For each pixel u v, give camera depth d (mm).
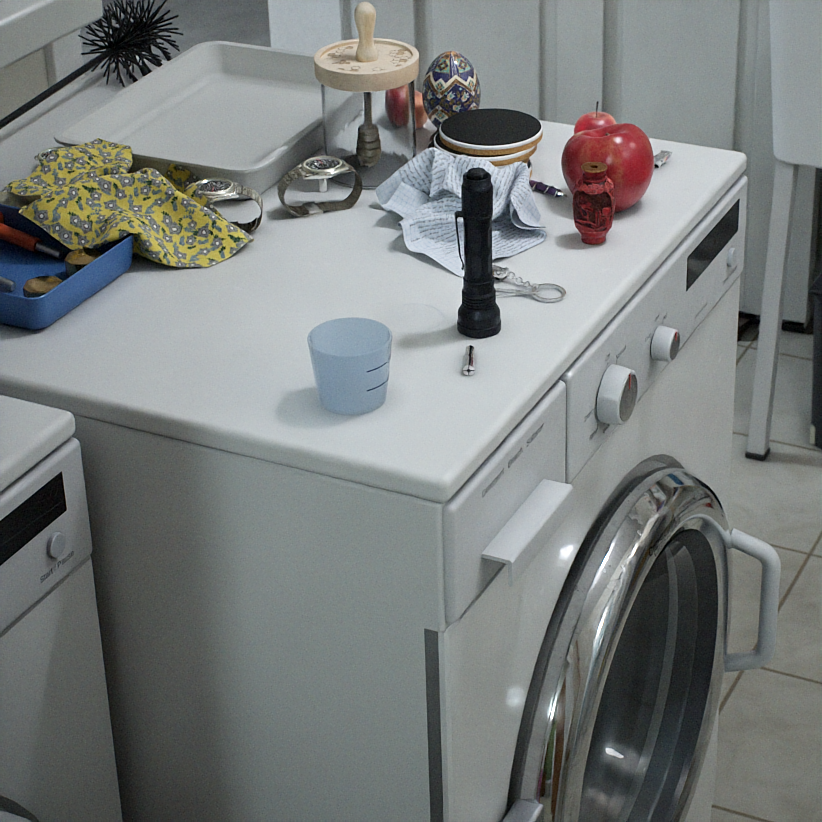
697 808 2347
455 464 1508
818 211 3718
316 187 1968
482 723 1652
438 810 1632
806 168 3646
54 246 1839
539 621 1732
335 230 1879
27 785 1625
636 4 3645
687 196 1939
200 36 5317
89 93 2201
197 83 2206
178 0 5583
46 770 1646
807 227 3695
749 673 2880
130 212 1825
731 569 2089
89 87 2217
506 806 1768
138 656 1707
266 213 1914
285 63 2196
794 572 3102
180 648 1681
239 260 1824
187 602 1654
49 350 1675
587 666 1748
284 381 1623
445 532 1510
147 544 1645
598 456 1793
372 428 1556
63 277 1790
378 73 1904
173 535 1628
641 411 1881
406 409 1581
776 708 2809
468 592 1559
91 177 1878
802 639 2950
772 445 3437
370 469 1511
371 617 1574
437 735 1597
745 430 3482
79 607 1646
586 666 1748
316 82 2188
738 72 3630
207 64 2223
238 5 5539
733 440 3453
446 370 1637
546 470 1667
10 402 1598
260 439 1547
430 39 3848
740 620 2993
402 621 1561
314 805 1692
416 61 1935
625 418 1763
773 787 2663
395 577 1545
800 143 3103
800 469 3367
